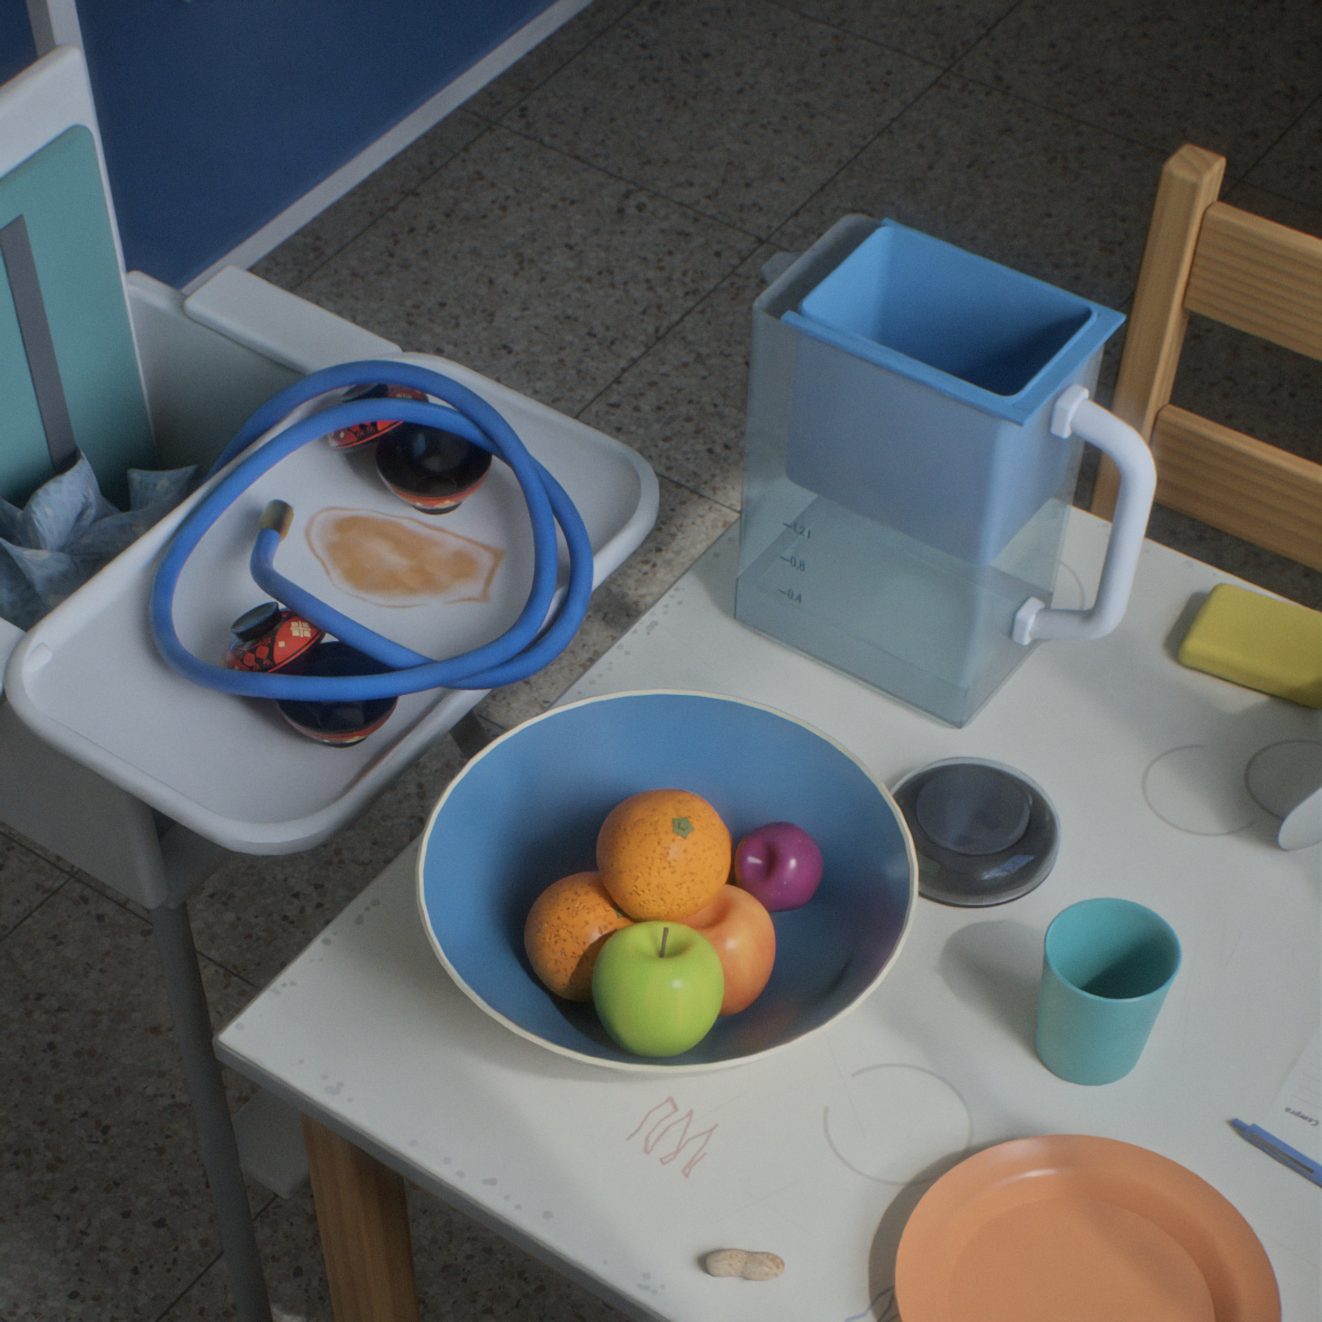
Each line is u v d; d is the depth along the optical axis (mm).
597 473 1687
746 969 1350
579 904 1349
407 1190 2225
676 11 3274
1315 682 1513
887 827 1378
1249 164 3057
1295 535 1784
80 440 1833
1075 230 2995
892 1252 1310
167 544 1649
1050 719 1530
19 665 1573
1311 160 3057
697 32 3246
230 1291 2168
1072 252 2972
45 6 2299
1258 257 1655
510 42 2873
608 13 3275
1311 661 1522
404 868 1472
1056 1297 1288
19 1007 2354
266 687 1513
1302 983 1408
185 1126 2271
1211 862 1461
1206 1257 1292
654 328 2913
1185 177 1640
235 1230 1899
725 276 2964
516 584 1627
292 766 1538
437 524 1662
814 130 3122
